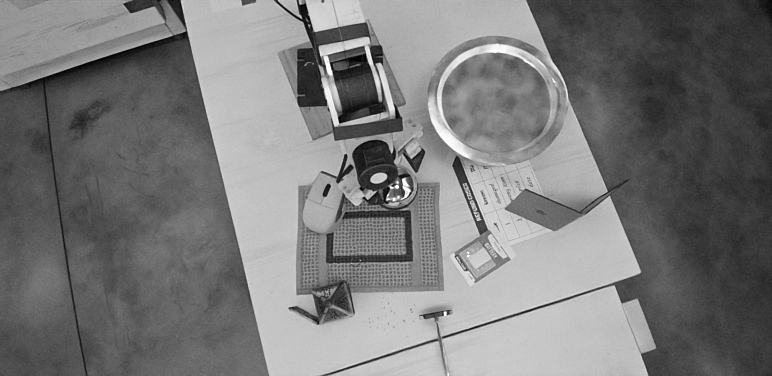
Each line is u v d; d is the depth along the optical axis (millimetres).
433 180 1005
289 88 1057
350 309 859
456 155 1015
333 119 629
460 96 943
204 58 1076
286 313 948
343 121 681
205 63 1073
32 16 1590
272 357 930
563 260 963
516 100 938
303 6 729
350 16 641
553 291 950
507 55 961
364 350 930
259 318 947
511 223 981
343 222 984
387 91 633
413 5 1098
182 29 2003
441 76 938
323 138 1030
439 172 1009
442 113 933
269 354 931
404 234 977
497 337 932
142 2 1701
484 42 954
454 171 1009
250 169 1016
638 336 932
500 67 955
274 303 953
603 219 981
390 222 983
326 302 806
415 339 933
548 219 928
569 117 1032
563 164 1008
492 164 896
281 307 951
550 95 939
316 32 636
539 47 1070
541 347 927
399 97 1034
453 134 911
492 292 951
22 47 1707
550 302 947
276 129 1036
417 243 972
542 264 962
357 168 674
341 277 959
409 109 1042
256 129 1036
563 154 1013
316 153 1022
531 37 1076
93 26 1734
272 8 1102
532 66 954
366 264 964
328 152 1022
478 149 916
